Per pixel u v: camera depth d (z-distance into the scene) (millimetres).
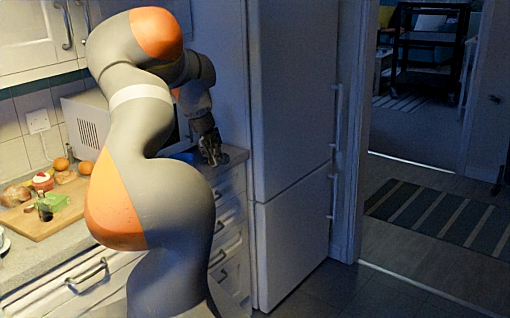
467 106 3435
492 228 2979
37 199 1557
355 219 2591
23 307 1340
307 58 2031
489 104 3343
